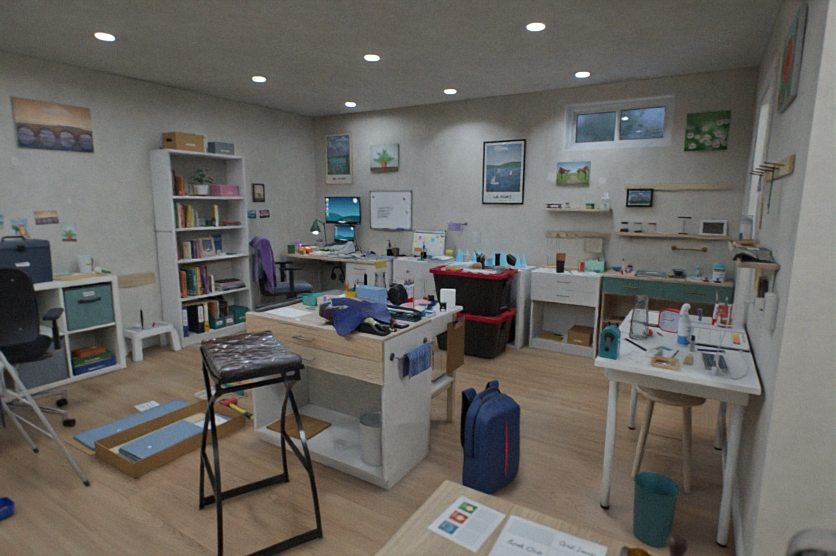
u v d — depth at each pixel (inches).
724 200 148.50
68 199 146.42
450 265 168.79
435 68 144.75
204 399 119.79
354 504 83.79
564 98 169.41
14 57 132.23
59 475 91.90
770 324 62.85
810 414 56.07
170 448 96.83
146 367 151.17
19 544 73.52
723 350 77.89
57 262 145.56
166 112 170.02
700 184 150.88
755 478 65.32
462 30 112.39
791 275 55.20
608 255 168.93
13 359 101.84
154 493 86.50
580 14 102.29
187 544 73.78
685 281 145.63
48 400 125.95
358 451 95.87
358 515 80.87
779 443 58.09
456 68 144.58
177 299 168.87
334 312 89.95
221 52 130.57
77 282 136.73
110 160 155.70
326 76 155.04
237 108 194.91
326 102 196.22
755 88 140.62
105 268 157.42
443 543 27.63
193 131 179.45
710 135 147.39
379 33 114.82
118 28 112.76
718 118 145.64
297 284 201.57
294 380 73.11
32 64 135.81
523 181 180.76
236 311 190.65
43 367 131.73
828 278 53.48
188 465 95.68
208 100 183.54
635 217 162.59
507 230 187.60
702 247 153.39
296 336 91.21
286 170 220.37
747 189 125.48
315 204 238.65
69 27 112.34
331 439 100.60
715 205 149.94
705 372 69.06
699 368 70.71
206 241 181.19
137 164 163.11
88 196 151.15
